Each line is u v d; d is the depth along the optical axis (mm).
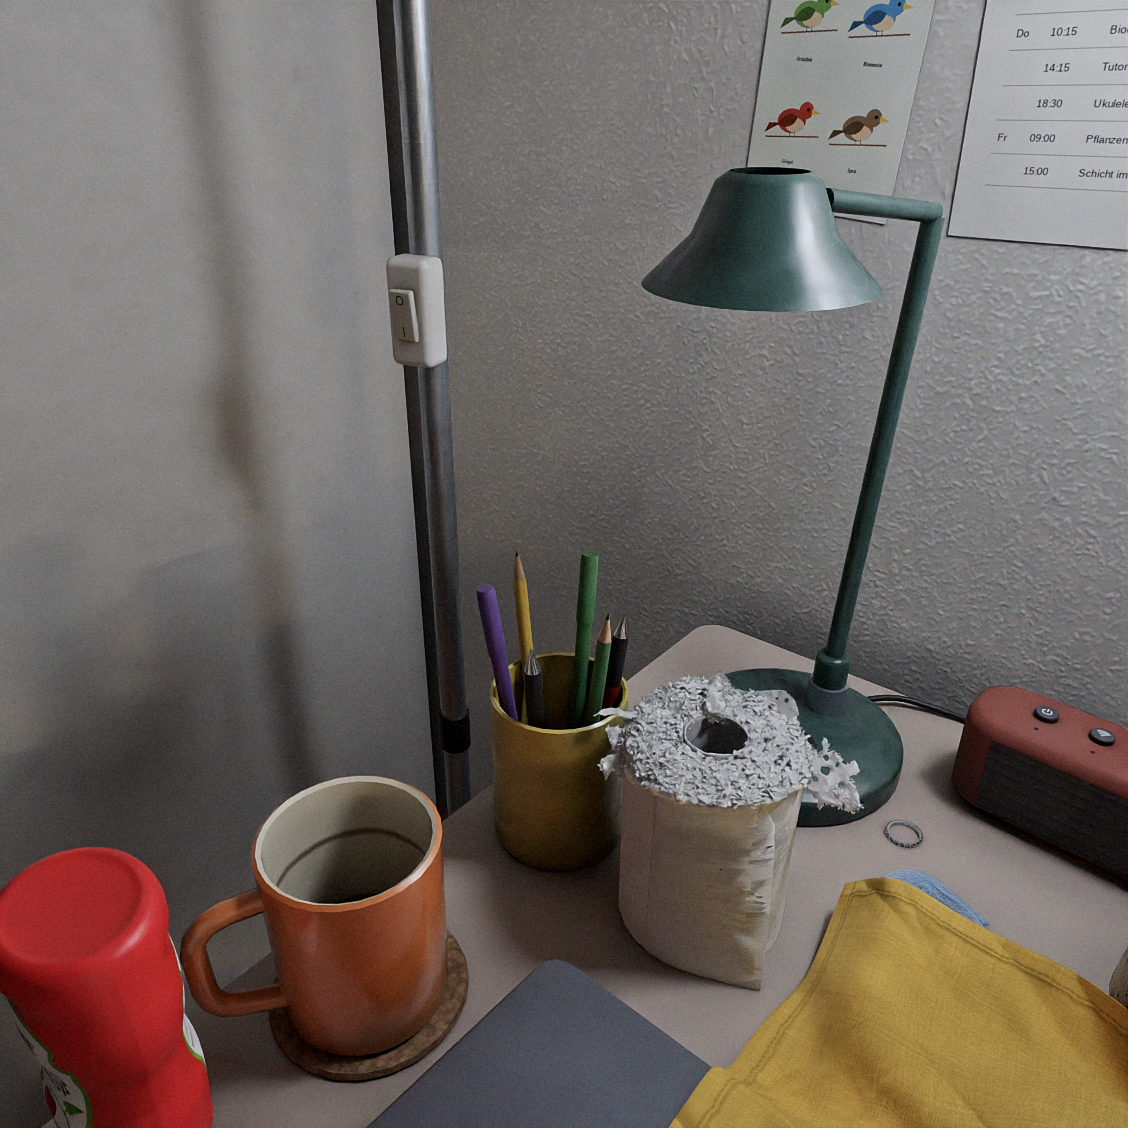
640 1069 395
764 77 616
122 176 661
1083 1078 393
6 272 622
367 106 800
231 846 927
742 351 699
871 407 650
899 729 640
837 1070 410
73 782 771
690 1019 443
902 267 604
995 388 594
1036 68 519
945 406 618
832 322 647
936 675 692
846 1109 399
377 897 378
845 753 581
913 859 534
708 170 665
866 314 630
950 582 659
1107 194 519
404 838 451
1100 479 574
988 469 615
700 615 816
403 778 1108
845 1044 413
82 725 762
